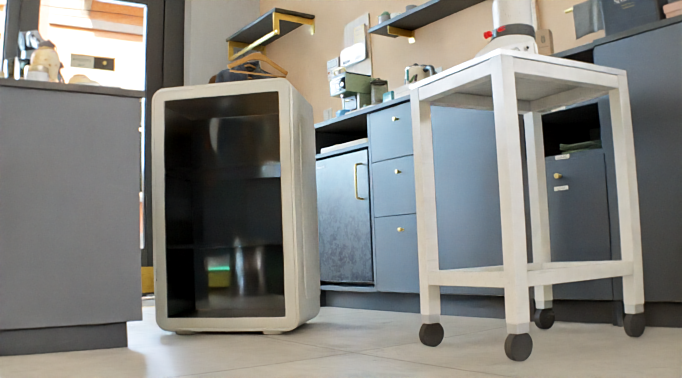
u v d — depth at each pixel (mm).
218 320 2207
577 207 2052
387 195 2803
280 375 1449
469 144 2425
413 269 2656
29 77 1833
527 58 1561
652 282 1809
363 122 3134
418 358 1606
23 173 1778
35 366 1565
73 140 1876
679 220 1748
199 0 4518
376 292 2940
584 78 1657
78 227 1860
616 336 1730
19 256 1748
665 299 1772
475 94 1929
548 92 1926
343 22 3931
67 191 1851
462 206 2446
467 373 1377
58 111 1856
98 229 1895
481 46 3023
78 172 1876
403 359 1602
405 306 2779
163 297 2242
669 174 1777
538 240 1995
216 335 2207
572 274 1558
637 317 1674
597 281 1981
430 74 3048
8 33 3820
